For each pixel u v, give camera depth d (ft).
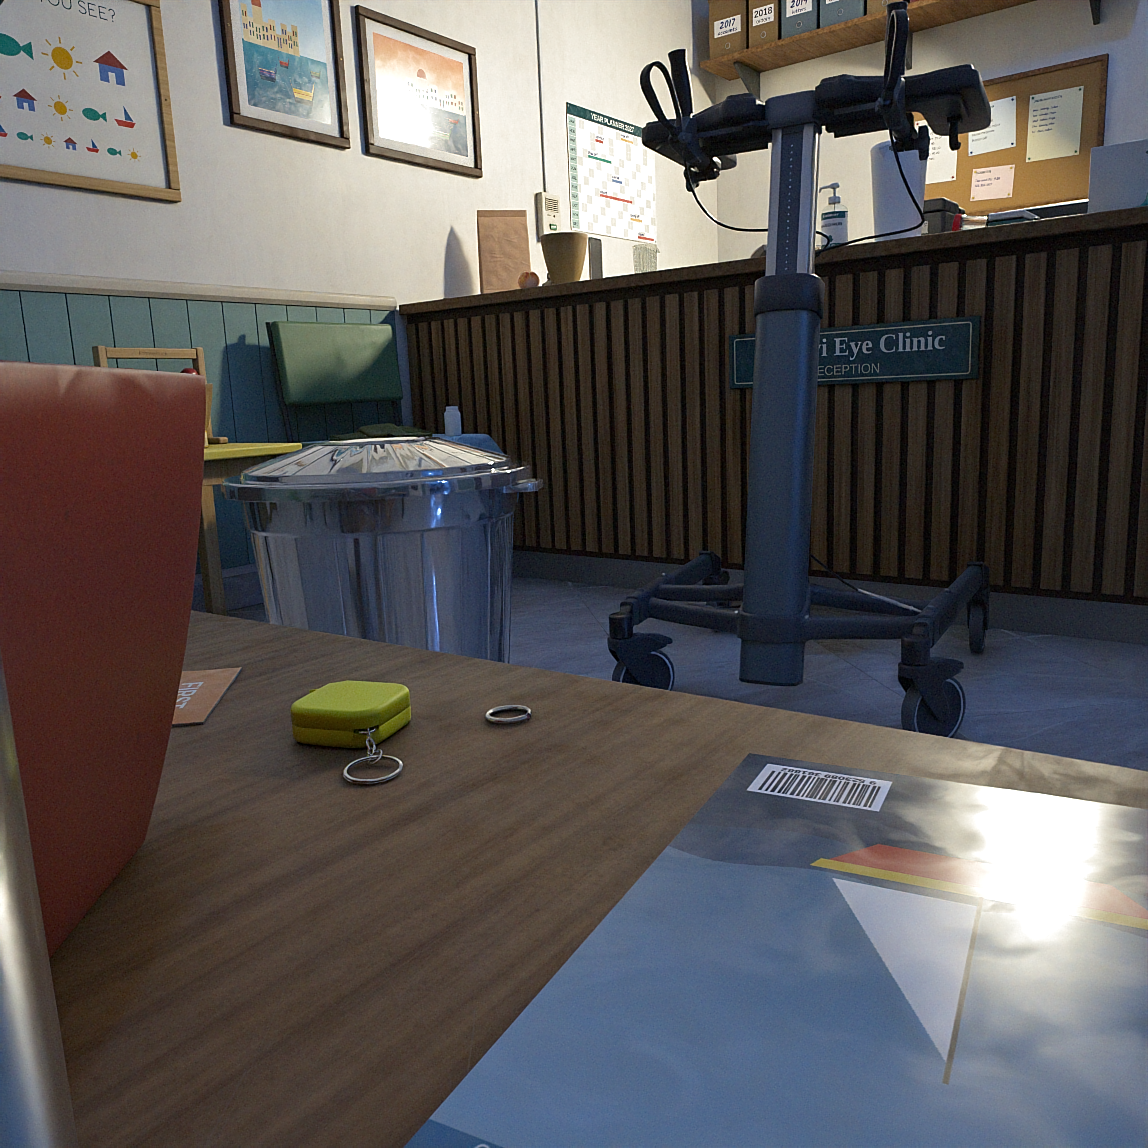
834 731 1.415
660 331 8.802
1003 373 7.069
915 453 7.562
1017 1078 0.679
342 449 4.484
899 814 1.099
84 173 7.969
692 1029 0.746
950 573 7.589
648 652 5.789
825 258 7.658
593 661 7.048
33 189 7.694
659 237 14.844
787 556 5.459
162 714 1.092
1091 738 5.162
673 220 15.118
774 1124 0.646
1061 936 0.848
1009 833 1.042
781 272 5.540
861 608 5.636
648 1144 0.634
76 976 0.879
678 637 7.623
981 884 0.940
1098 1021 0.735
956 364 7.234
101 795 0.947
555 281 9.728
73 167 7.897
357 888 1.017
